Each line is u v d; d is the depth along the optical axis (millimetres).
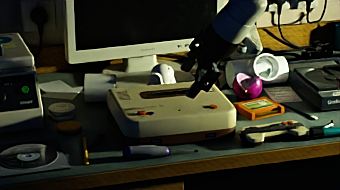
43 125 1917
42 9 2198
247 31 1781
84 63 2290
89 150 1826
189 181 1838
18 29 2240
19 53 1939
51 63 2263
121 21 2131
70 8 2072
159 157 1795
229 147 1843
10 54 1932
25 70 1928
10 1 2208
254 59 2122
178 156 1800
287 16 2459
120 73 2222
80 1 2077
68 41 2099
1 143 1858
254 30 1837
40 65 2256
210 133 1859
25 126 1902
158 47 2189
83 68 2294
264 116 1995
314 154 1872
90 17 2099
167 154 1795
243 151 1825
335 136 1900
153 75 2035
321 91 2055
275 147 1845
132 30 2149
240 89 2063
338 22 2476
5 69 1915
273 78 2116
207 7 2199
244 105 2019
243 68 2140
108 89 2039
